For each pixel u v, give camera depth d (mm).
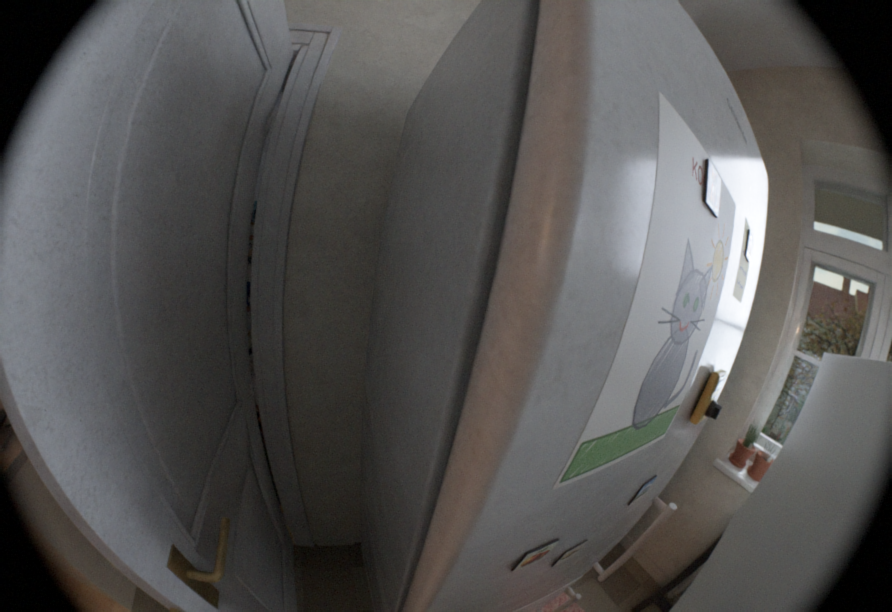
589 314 127
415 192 353
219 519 325
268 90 410
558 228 109
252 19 199
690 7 363
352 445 895
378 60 539
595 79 88
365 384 733
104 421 114
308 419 807
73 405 76
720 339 251
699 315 191
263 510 643
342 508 982
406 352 317
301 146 546
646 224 125
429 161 302
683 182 130
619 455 208
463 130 207
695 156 129
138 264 183
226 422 488
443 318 215
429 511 233
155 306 228
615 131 100
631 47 86
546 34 98
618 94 94
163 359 249
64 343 73
